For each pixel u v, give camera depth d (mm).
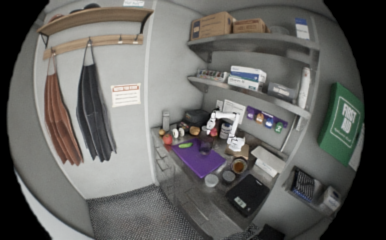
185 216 836
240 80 617
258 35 363
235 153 688
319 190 214
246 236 609
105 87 619
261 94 474
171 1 566
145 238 609
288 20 303
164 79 859
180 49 826
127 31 544
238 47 704
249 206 331
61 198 297
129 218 785
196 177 520
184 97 1038
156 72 799
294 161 475
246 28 447
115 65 605
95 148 641
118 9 324
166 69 834
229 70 849
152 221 824
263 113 670
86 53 442
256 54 618
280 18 346
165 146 734
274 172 479
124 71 659
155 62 761
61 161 490
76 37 336
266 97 454
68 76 413
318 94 307
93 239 295
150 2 505
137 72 716
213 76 764
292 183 377
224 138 879
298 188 300
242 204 347
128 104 765
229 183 483
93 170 726
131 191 1078
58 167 453
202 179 509
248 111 758
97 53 493
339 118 142
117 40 527
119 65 621
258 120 696
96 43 449
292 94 366
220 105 993
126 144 865
